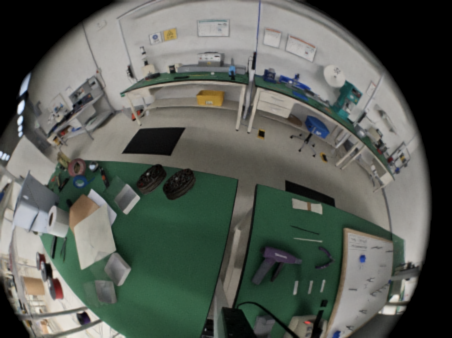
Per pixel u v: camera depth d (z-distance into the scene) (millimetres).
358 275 247
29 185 188
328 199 1206
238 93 1586
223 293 433
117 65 983
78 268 329
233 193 442
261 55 841
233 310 202
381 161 637
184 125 1710
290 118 1499
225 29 546
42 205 293
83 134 2121
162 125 1749
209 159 1434
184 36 690
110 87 1444
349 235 326
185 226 404
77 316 266
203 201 434
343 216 389
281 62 830
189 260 365
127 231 399
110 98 1734
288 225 393
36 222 257
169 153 1484
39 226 289
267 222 401
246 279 338
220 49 895
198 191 448
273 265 348
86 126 1901
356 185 1298
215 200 434
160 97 1857
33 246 597
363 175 1397
